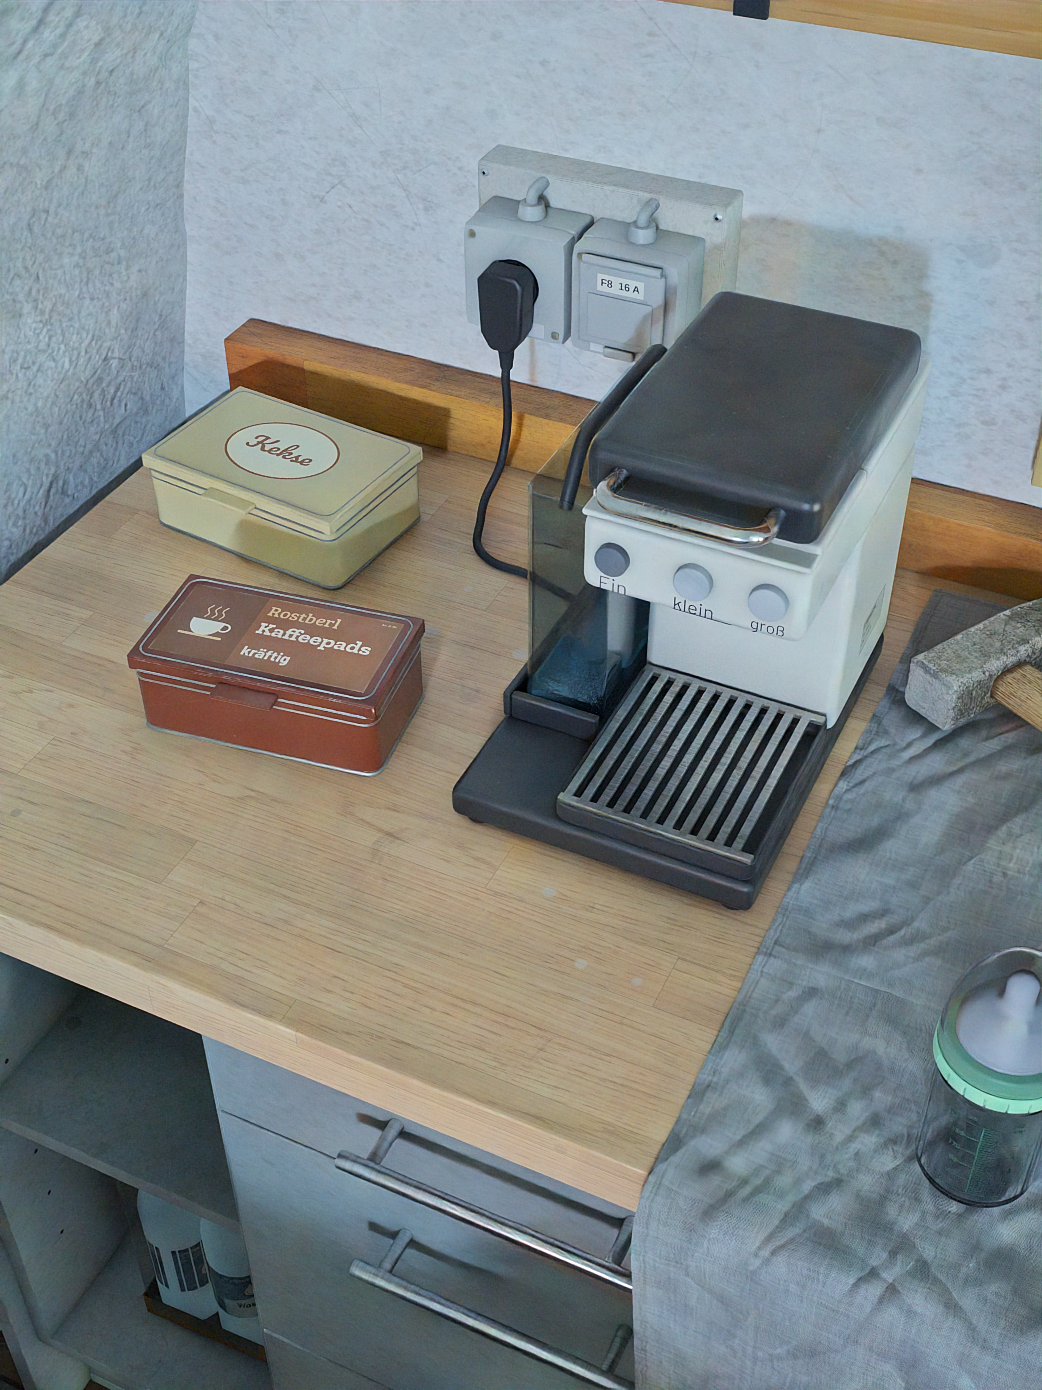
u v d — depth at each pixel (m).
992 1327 0.832
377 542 1.323
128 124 1.343
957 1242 0.872
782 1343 0.895
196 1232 1.551
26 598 1.293
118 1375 1.610
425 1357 1.249
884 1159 0.911
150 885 1.067
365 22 1.290
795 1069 0.956
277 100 1.367
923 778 1.136
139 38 1.296
